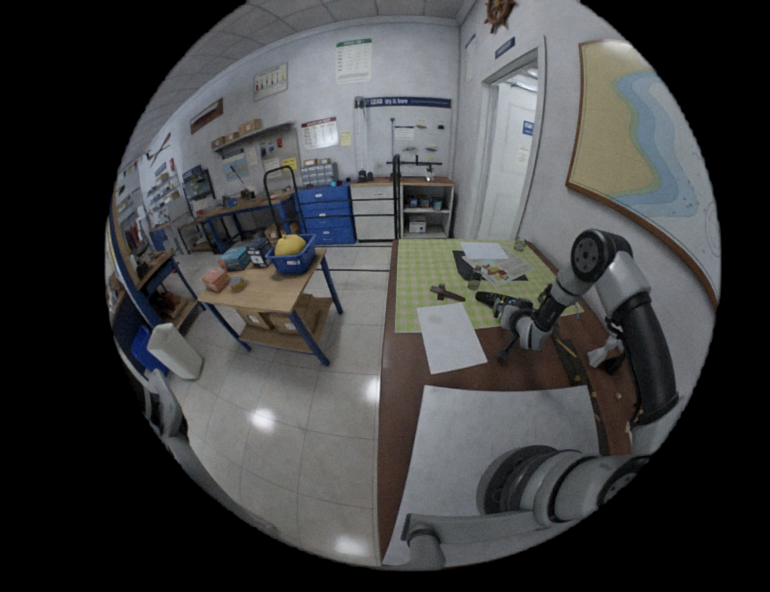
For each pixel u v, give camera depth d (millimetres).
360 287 1912
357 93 1825
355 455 701
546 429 229
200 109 1253
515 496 94
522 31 472
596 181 452
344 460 664
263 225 2842
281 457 578
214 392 751
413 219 2638
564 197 658
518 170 1699
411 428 282
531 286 629
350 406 958
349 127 2100
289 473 506
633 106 180
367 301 1752
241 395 829
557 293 218
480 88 1250
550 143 673
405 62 1600
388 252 2487
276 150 2112
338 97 1827
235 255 976
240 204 2005
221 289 827
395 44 1423
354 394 1029
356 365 1211
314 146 2192
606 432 174
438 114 2030
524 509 66
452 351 431
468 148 1849
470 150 1797
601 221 473
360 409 949
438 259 769
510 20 487
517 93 1210
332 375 1125
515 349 424
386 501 156
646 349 67
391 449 245
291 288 904
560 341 419
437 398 318
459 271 701
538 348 268
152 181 1504
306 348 1087
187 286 1149
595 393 259
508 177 1744
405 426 285
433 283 646
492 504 114
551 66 454
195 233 2425
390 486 183
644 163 233
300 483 473
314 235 1103
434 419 282
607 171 391
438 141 2254
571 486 53
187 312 1106
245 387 891
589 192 496
